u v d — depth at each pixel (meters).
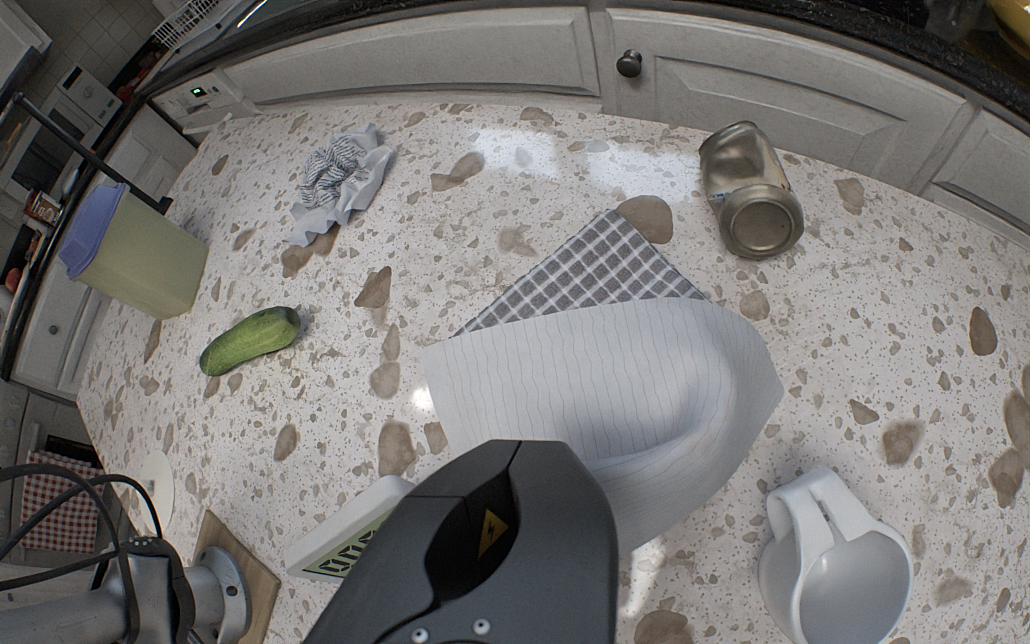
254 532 0.328
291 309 0.371
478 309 0.354
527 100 0.563
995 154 0.237
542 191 0.384
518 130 0.424
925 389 0.233
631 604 0.242
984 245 0.247
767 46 0.319
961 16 0.195
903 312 0.259
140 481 0.359
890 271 0.273
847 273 0.284
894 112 0.295
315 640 0.061
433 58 0.518
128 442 0.428
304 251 0.441
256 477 0.349
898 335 0.254
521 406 0.241
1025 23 0.119
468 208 0.398
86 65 0.824
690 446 0.164
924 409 0.228
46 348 0.740
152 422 0.423
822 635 0.160
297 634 0.280
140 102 0.842
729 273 0.311
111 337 0.543
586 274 0.265
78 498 0.816
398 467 0.319
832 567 0.205
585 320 0.255
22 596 0.498
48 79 0.678
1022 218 0.263
